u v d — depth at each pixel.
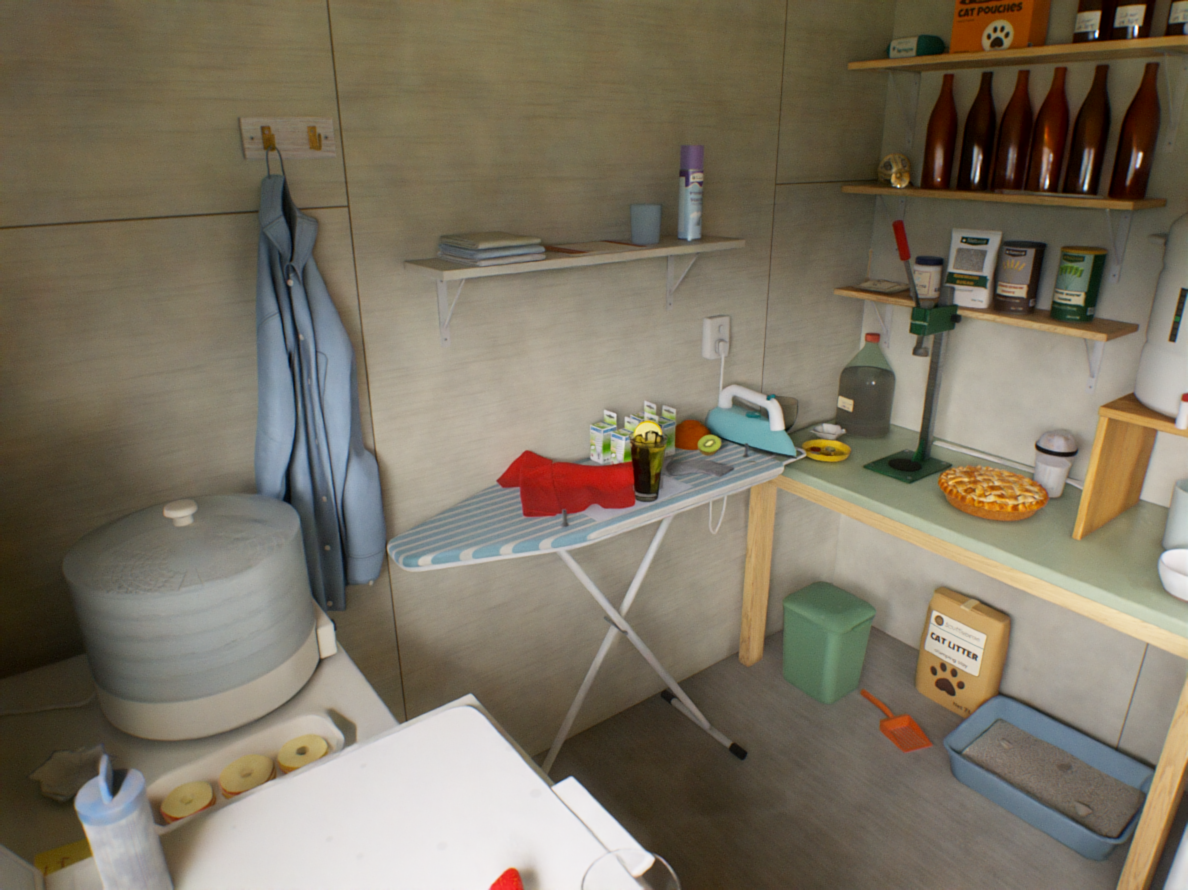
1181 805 2.029
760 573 2.501
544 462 1.905
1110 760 2.086
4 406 1.261
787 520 2.645
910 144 2.313
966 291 2.140
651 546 2.031
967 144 2.183
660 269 2.007
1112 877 1.832
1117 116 1.875
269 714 1.216
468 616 1.953
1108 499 1.851
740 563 2.556
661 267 2.008
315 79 1.403
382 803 0.875
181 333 1.390
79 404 1.325
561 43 1.668
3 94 1.150
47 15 1.154
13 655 1.369
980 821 1.998
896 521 2.046
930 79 2.225
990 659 2.264
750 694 2.481
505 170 1.675
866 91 2.283
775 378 2.399
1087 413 2.082
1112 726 2.201
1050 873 1.848
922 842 1.941
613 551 2.192
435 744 0.962
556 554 2.069
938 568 2.554
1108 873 1.843
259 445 1.437
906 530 2.027
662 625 2.409
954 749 2.162
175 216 1.333
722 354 2.159
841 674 2.400
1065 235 2.030
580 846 0.820
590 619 2.214
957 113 2.185
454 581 1.898
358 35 1.424
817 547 2.801
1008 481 1.968
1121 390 2.003
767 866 1.883
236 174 1.371
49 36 1.163
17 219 1.203
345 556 1.687
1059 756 2.149
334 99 1.432
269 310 1.379
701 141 1.970
